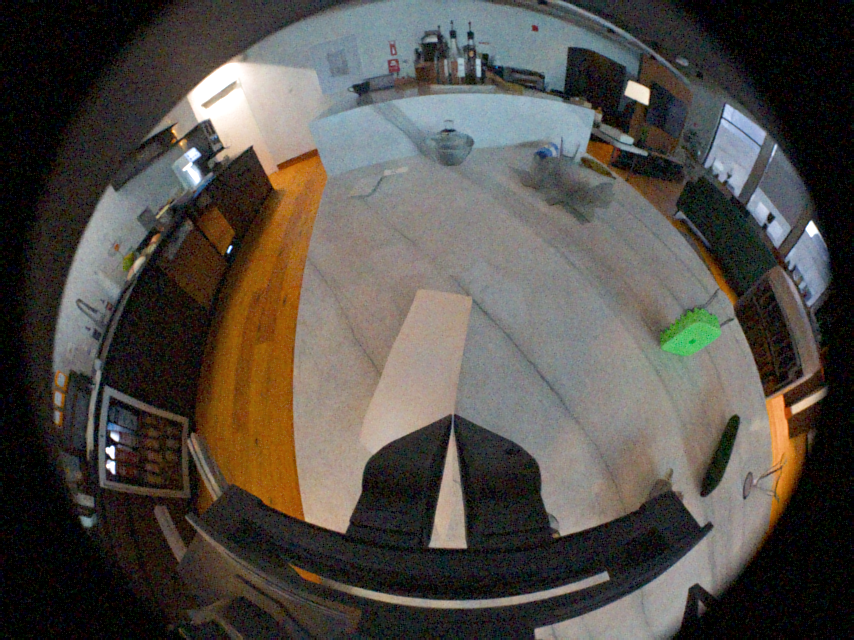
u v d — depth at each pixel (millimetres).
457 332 173
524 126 628
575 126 608
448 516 133
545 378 282
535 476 52
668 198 2048
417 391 243
